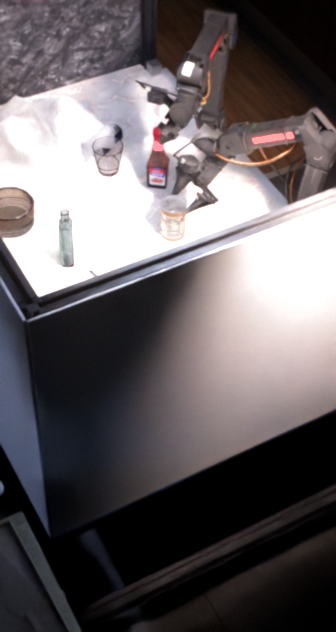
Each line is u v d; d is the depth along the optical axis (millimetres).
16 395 1997
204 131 2716
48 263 2782
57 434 1972
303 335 2178
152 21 3261
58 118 3062
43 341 1761
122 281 1776
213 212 2937
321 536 3083
